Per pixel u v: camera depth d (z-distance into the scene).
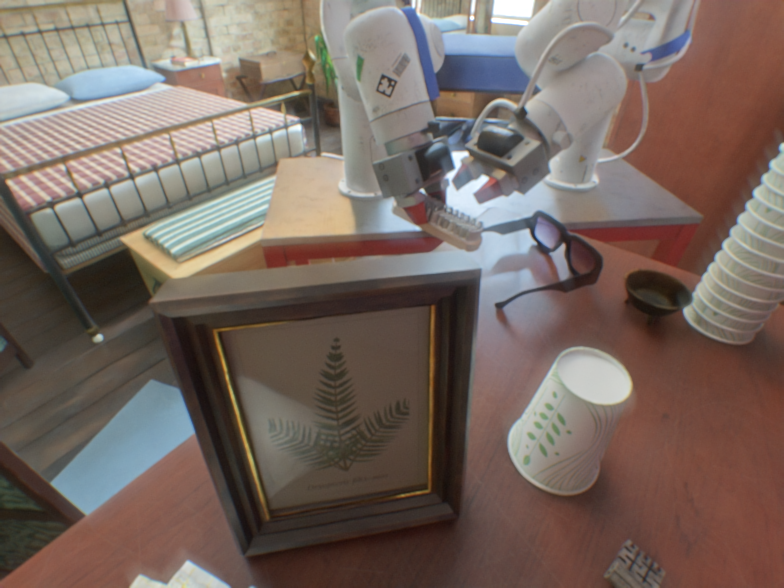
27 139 2.032
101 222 1.642
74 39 2.765
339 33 0.512
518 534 0.310
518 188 0.484
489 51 1.825
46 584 0.278
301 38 4.182
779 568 0.288
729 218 1.569
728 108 1.404
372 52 0.426
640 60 0.680
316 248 0.736
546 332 0.481
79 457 1.370
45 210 1.485
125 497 0.328
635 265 0.589
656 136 1.589
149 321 1.907
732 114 1.405
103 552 0.296
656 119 1.560
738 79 1.347
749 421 0.386
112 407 1.537
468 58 1.807
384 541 0.306
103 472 1.332
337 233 0.724
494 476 0.346
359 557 0.297
